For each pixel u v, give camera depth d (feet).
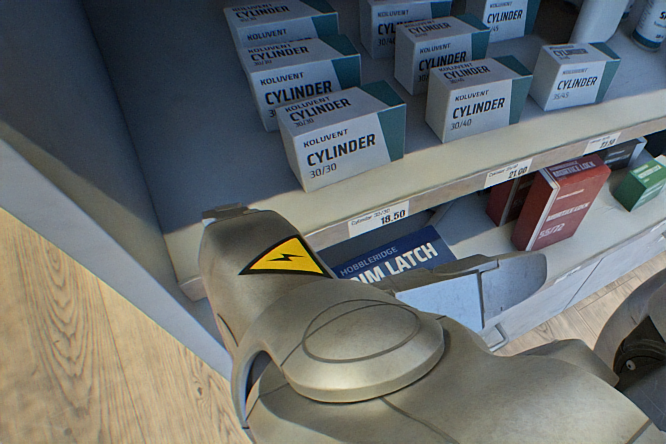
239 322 0.376
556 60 1.358
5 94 0.481
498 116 1.345
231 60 1.259
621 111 1.659
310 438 0.225
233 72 1.233
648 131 1.728
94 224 0.563
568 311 3.559
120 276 0.661
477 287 0.543
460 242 2.244
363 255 1.689
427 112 1.288
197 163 1.032
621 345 0.847
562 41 1.846
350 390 0.247
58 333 2.416
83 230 0.560
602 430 0.193
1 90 0.476
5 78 0.500
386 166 1.192
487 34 1.366
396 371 0.259
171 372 2.498
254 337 0.323
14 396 2.200
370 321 0.290
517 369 0.240
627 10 2.090
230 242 0.423
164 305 0.780
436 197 1.223
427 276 0.534
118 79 1.102
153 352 2.523
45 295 2.502
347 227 1.080
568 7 2.015
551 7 2.017
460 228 2.290
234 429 2.449
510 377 0.231
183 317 0.843
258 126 1.148
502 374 0.239
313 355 0.264
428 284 0.507
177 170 1.006
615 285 3.832
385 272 1.677
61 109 0.636
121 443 2.232
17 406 2.181
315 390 0.248
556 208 2.020
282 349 0.286
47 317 2.443
